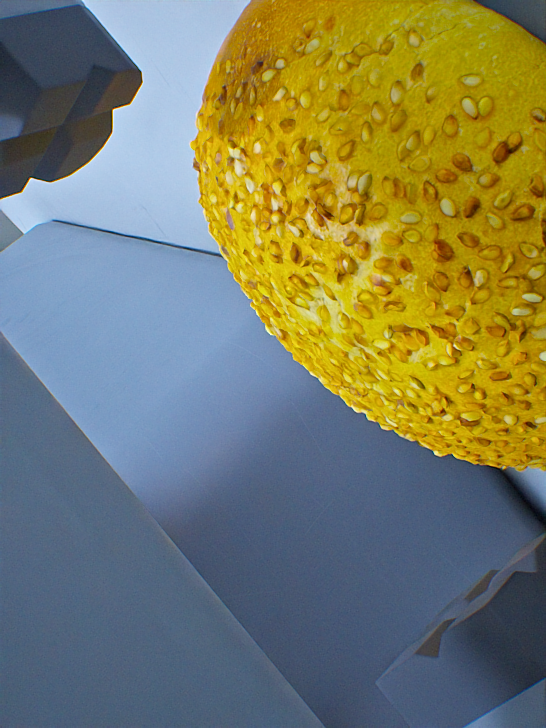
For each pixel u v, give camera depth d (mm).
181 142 261
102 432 253
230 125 142
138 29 225
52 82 121
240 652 82
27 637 73
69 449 84
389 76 124
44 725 71
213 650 80
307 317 143
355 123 126
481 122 120
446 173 121
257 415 242
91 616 76
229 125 142
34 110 122
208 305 278
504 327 126
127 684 75
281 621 245
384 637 258
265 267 143
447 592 265
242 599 240
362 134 125
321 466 246
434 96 121
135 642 77
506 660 111
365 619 255
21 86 121
